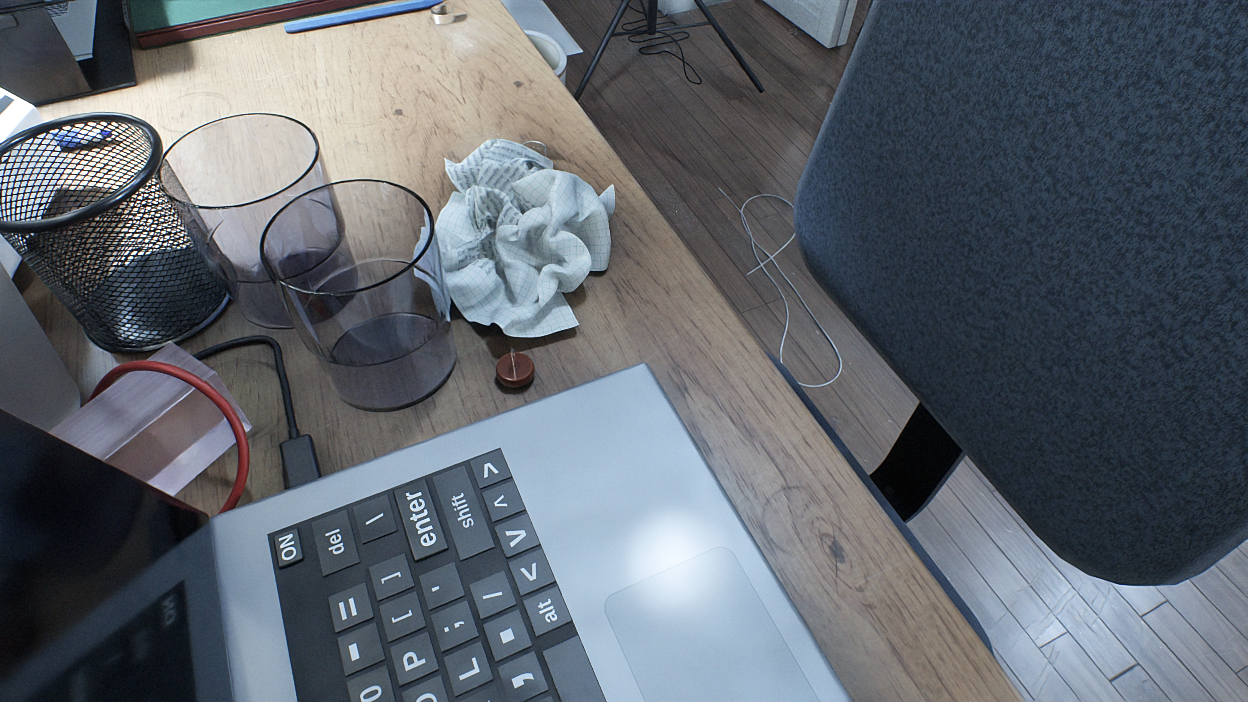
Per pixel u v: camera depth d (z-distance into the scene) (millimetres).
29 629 225
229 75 610
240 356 430
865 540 367
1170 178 387
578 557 340
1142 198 402
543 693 303
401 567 334
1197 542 428
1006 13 445
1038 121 444
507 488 359
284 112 580
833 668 329
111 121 405
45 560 243
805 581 353
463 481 361
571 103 595
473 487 360
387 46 643
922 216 543
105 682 242
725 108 1896
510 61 632
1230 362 383
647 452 375
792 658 314
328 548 339
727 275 1525
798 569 357
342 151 551
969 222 507
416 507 351
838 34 2031
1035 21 430
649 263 484
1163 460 428
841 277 641
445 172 538
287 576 331
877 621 342
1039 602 1112
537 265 461
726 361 435
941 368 564
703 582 334
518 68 626
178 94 592
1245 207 360
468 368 428
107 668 245
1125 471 451
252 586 328
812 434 405
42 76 564
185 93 593
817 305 1478
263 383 418
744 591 331
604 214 463
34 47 549
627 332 447
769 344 1413
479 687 304
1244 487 395
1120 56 394
